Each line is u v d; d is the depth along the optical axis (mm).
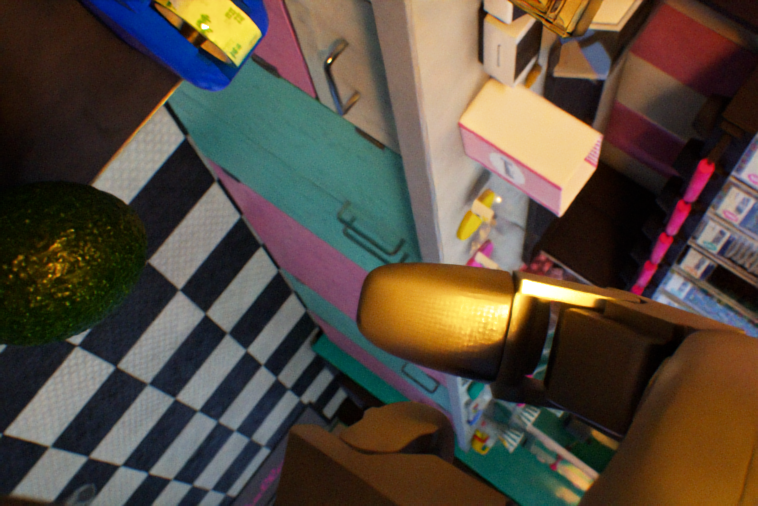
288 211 2299
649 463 123
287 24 1195
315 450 158
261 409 4529
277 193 2196
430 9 887
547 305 214
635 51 1817
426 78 986
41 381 2621
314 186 1877
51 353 2577
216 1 402
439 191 1286
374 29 1028
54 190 411
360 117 1317
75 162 479
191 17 400
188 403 3668
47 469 2975
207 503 4699
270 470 5346
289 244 2737
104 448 3249
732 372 142
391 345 206
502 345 201
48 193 408
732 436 125
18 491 2896
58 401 2772
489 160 1232
